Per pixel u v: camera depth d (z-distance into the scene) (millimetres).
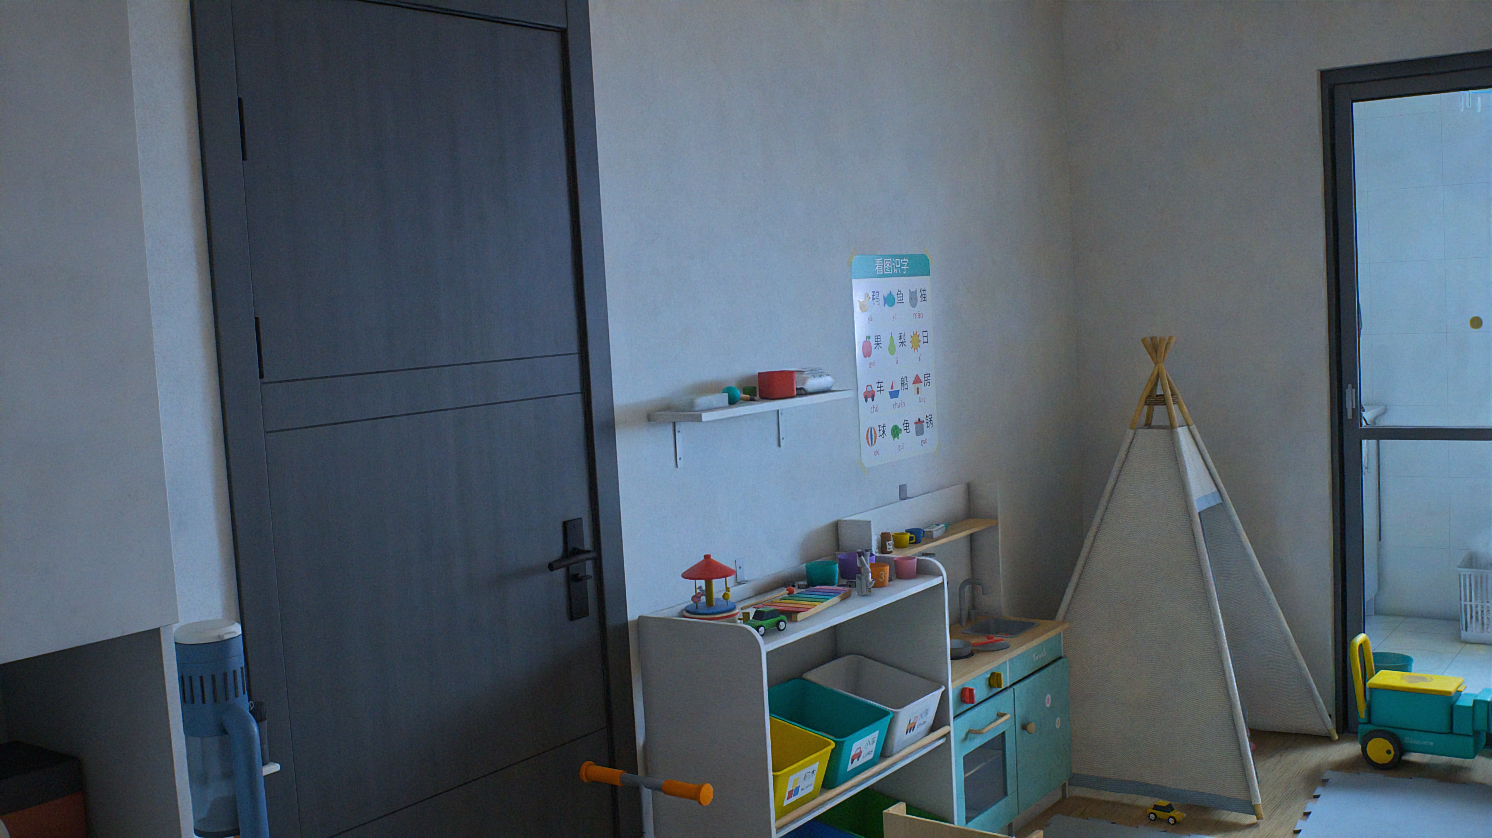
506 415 2812
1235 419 4701
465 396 2725
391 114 2578
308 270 2436
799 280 3625
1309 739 4610
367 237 2536
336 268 2483
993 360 4488
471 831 2738
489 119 2771
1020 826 4010
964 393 4334
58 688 1899
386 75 2567
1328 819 3898
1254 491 4689
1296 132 4496
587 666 3000
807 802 3129
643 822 2835
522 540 2848
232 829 2066
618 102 3072
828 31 3729
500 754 2800
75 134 1629
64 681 1888
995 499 4265
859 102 3852
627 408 3100
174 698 1755
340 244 2489
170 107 2223
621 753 3068
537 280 2879
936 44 4192
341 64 2487
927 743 3478
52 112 1606
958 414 4304
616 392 3071
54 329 1611
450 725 2696
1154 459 4331
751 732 2958
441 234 2675
